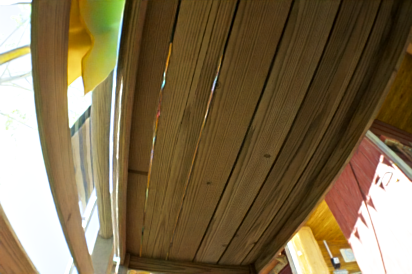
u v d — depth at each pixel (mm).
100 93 759
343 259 3548
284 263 2691
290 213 916
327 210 3355
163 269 1036
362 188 1573
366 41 533
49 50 358
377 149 1397
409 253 1002
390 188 1253
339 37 524
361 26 502
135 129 664
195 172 763
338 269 3337
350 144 657
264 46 544
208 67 572
